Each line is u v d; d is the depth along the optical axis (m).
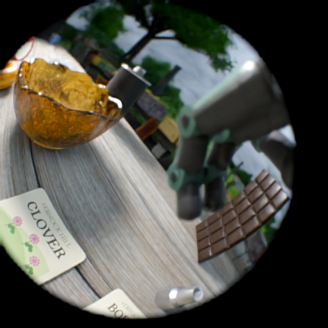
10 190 0.084
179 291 0.086
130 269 0.110
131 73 0.253
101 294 0.074
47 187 0.118
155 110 2.726
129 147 0.296
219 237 0.173
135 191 0.209
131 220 0.163
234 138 0.050
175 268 0.141
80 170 0.165
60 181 0.134
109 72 3.261
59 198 0.120
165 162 2.796
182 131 0.057
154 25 3.873
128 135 0.337
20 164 0.107
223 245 0.154
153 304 0.084
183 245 0.185
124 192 0.192
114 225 0.142
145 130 2.697
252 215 0.144
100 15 12.549
